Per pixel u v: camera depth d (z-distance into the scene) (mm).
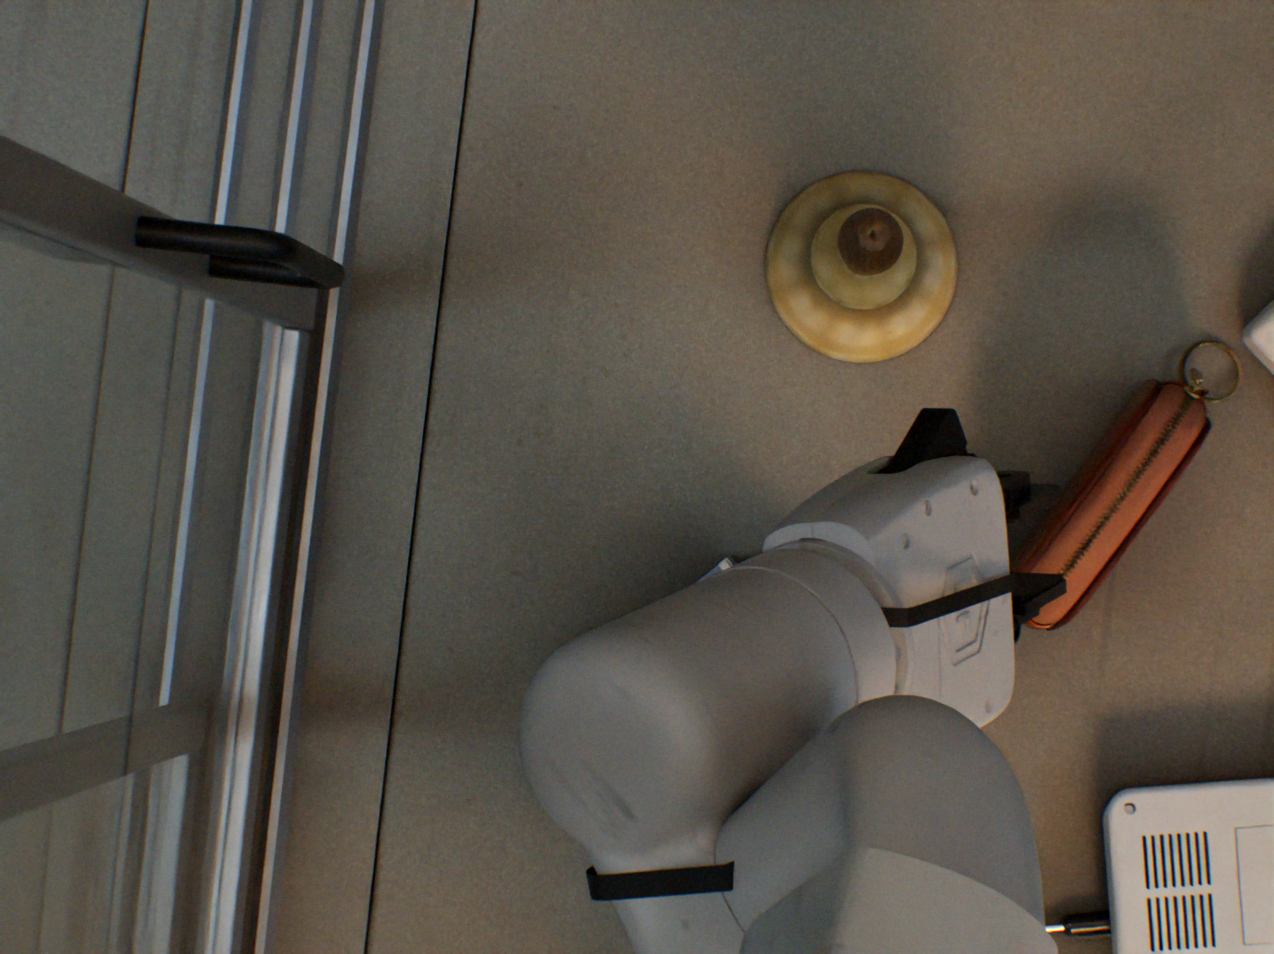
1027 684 1407
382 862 1419
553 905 1415
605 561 1417
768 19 1417
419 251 1423
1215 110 1407
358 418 1423
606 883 1048
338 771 1421
